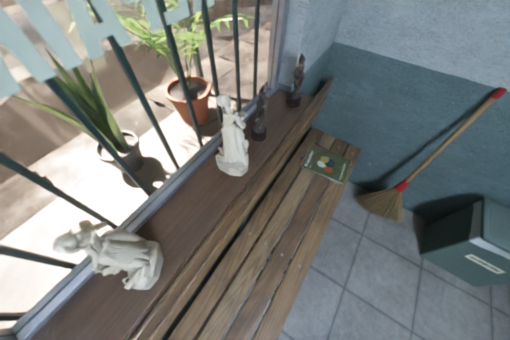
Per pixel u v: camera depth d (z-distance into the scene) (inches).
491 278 46.71
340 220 60.98
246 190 28.62
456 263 49.83
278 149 33.11
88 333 15.56
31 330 15.18
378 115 48.26
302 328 46.07
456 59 34.51
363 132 53.50
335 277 52.18
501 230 40.89
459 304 49.54
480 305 49.54
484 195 47.70
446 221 52.98
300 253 39.00
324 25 32.41
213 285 35.57
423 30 34.26
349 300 49.40
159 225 20.46
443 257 50.99
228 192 22.81
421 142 47.16
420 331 46.34
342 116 53.61
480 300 50.14
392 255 55.65
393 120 47.17
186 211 21.39
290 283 36.06
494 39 30.78
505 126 37.06
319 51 36.78
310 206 44.67
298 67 26.81
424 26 33.87
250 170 24.60
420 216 62.41
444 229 52.03
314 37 31.03
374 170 60.14
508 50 30.77
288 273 36.97
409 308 48.80
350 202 64.49
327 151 53.25
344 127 55.58
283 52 29.55
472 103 37.35
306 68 34.88
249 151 26.30
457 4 30.39
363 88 45.90
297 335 45.34
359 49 41.14
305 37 27.92
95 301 16.72
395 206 55.79
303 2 23.97
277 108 31.35
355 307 48.62
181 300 25.66
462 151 43.78
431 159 44.66
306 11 24.44
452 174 48.38
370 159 58.20
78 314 16.20
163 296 21.20
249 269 37.17
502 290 51.52
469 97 37.00
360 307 48.65
